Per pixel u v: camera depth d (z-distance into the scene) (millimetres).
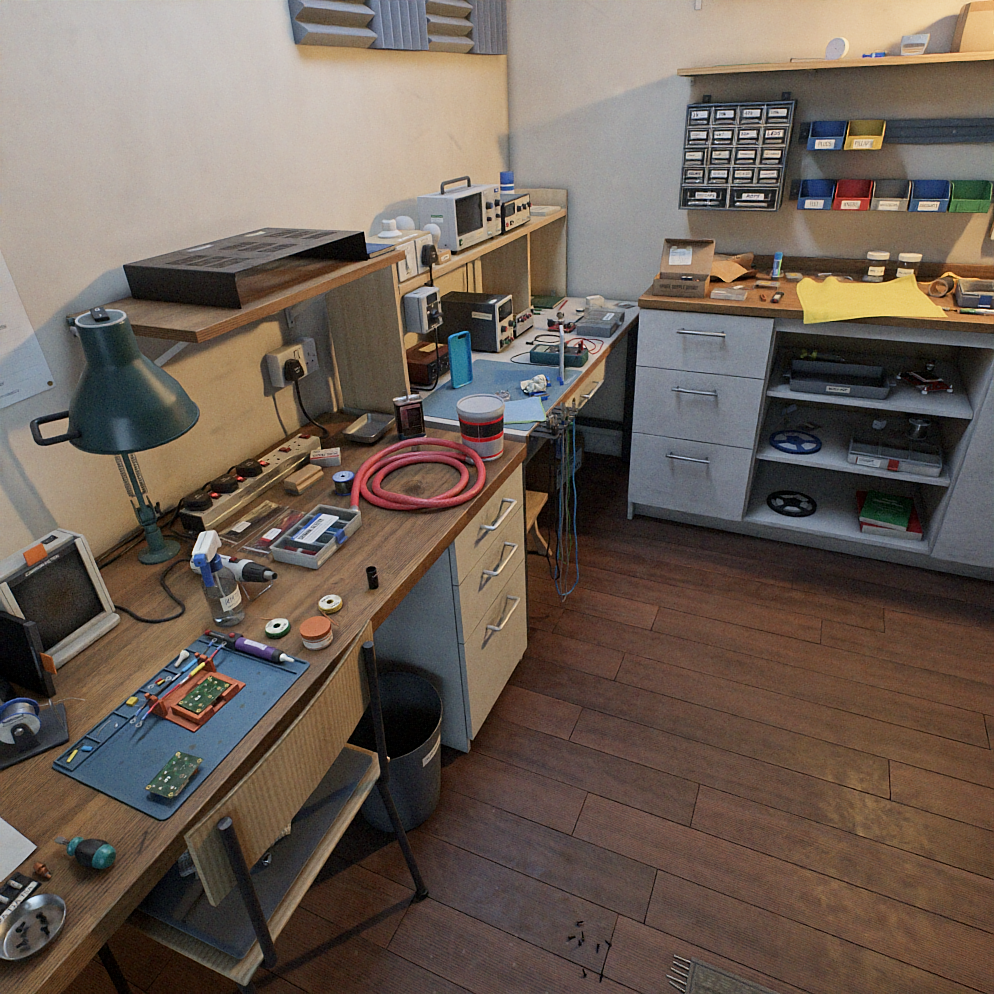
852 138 2164
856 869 1515
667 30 2370
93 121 1231
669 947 1395
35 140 1148
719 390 2343
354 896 1509
